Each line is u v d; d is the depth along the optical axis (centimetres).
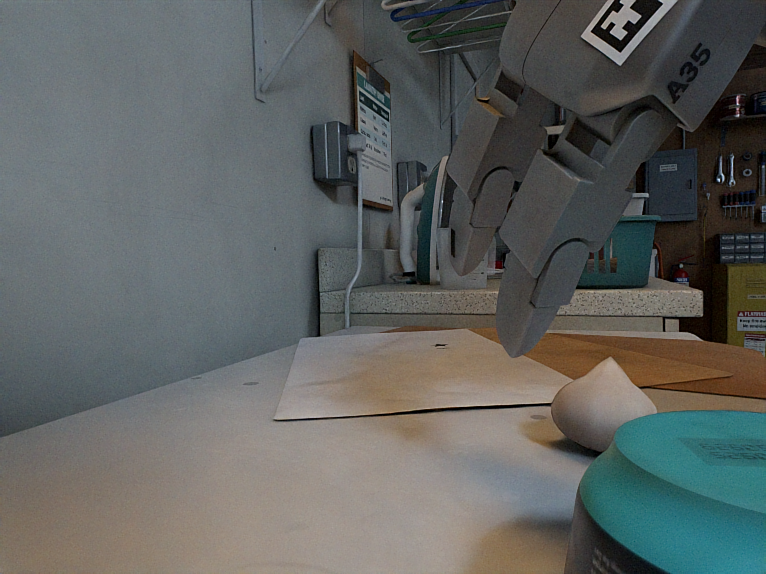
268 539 19.8
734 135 404.9
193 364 65.1
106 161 53.3
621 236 79.4
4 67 43.8
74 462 28.2
